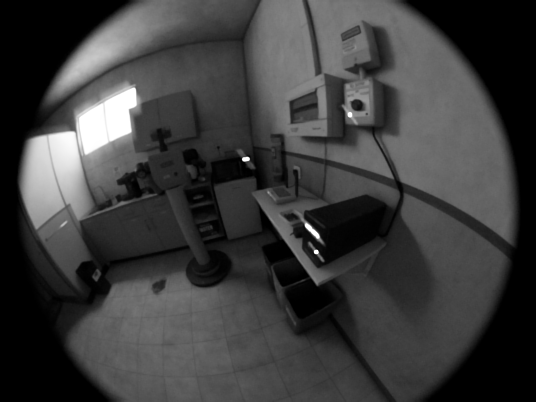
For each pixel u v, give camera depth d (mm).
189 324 948
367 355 516
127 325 772
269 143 1391
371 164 456
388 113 319
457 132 138
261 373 619
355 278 649
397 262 407
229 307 1129
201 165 1382
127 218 1340
